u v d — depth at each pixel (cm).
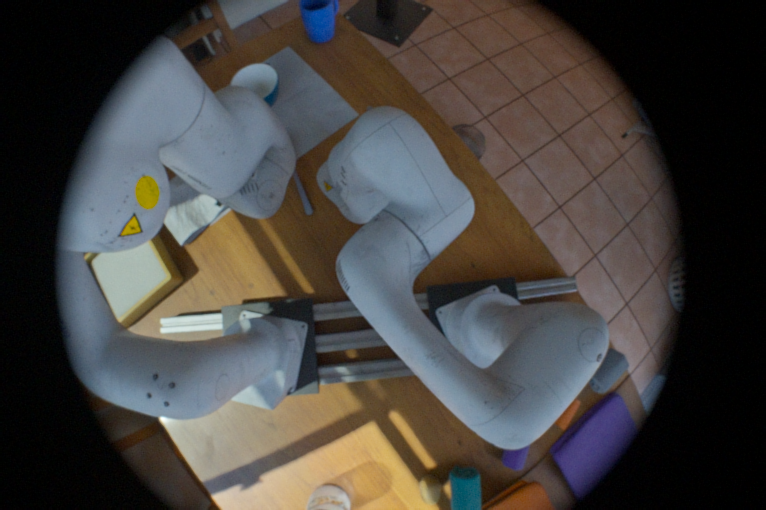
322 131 60.9
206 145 21.9
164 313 54.6
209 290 55.4
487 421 22.5
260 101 27.6
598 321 23.8
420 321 25.1
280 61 64.1
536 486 45.5
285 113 61.7
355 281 26.0
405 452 50.8
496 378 24.5
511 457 47.4
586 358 22.8
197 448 50.4
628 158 142.9
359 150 25.9
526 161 141.2
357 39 65.3
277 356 42.6
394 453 50.8
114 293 52.3
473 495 44.6
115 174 13.0
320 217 57.9
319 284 55.7
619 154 143.2
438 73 149.5
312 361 49.9
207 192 28.3
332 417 51.8
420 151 25.3
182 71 16.5
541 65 152.1
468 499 44.4
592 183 139.8
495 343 35.7
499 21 157.7
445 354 24.0
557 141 143.5
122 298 52.2
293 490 49.5
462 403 23.1
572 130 144.9
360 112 61.7
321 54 64.5
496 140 142.9
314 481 49.8
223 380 26.2
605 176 140.7
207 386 24.1
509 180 139.4
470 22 156.8
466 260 56.6
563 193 138.6
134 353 23.6
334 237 57.2
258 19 156.9
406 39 152.6
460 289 52.0
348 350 53.8
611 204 138.1
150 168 15.2
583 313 24.6
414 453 50.8
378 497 49.4
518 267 56.4
